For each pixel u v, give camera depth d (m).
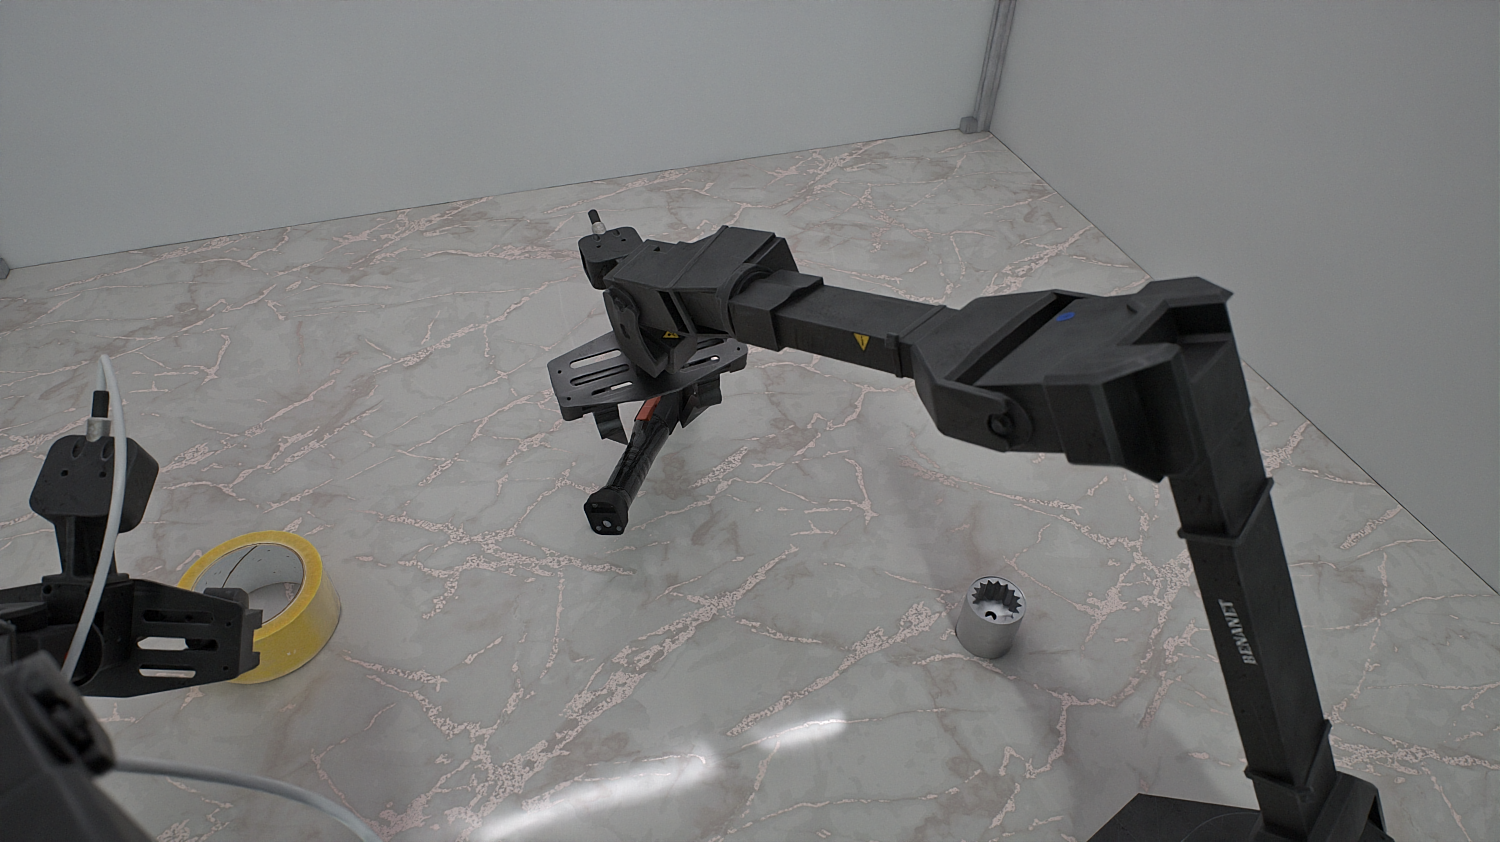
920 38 1.224
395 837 0.599
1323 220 0.849
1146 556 0.784
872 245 1.114
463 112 1.089
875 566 0.769
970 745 0.657
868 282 1.059
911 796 0.629
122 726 0.647
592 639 0.711
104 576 0.436
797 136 1.262
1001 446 0.399
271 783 0.335
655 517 0.800
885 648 0.713
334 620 0.706
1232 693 0.417
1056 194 1.215
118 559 0.751
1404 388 0.807
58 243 1.033
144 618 0.529
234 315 0.984
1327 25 0.803
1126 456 0.364
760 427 0.884
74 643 0.435
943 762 0.647
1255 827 0.448
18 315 0.975
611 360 0.711
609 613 0.728
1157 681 0.698
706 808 0.619
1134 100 1.047
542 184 1.184
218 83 0.981
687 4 1.093
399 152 1.095
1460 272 0.739
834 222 1.149
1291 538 0.803
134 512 0.498
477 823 0.607
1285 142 0.870
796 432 0.880
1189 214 1.005
